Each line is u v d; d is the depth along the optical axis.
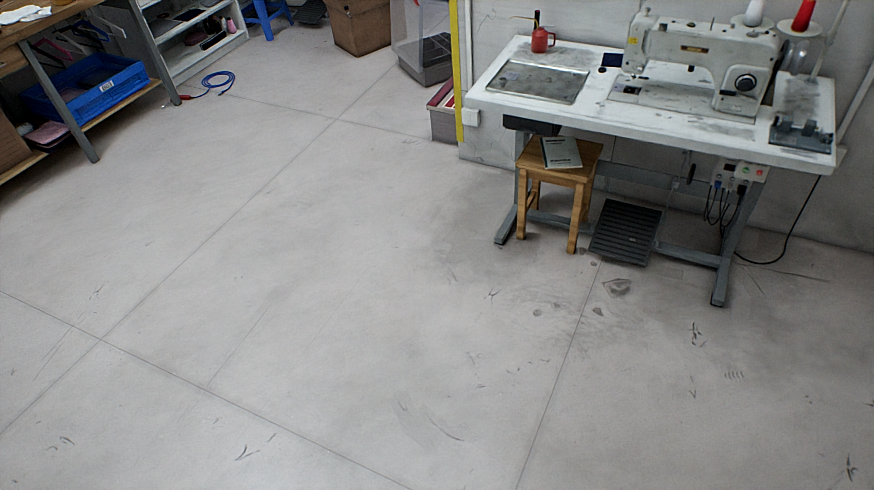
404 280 2.418
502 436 1.880
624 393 1.962
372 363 2.125
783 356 2.023
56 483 1.872
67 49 3.171
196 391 2.090
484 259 2.474
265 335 2.256
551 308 2.253
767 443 1.801
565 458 1.812
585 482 1.753
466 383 2.035
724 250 2.301
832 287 2.230
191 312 2.372
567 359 2.077
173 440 1.954
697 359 2.039
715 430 1.844
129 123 3.541
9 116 3.317
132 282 2.525
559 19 2.256
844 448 1.772
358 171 3.007
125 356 2.230
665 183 2.297
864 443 1.779
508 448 1.849
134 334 2.307
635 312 2.210
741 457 1.775
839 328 2.091
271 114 3.498
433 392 2.018
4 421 2.056
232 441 1.936
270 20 4.233
